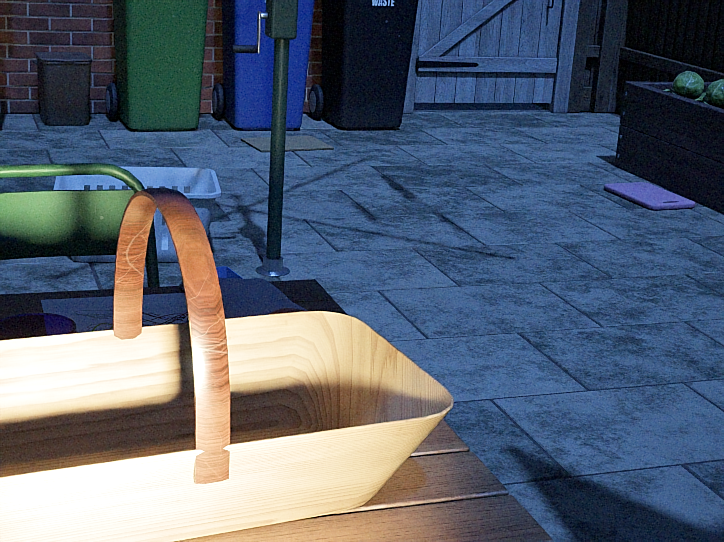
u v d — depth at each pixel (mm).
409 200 5185
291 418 1233
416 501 1107
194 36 6130
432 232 4715
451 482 1145
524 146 6478
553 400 3195
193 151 5864
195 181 4395
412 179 5570
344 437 996
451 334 3629
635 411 3158
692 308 4006
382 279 4103
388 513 1081
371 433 1006
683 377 3407
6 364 1127
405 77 6586
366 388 1188
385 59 6506
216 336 931
